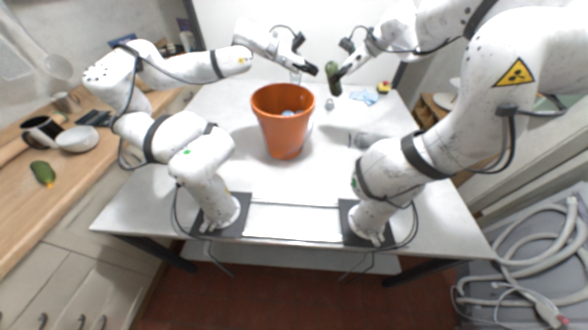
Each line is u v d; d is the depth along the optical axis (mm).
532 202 1237
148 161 461
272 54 616
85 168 760
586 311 649
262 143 954
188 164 423
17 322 582
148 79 534
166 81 558
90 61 1137
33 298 618
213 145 467
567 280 734
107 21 1216
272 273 1318
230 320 1143
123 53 465
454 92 1540
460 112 248
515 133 210
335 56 1263
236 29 557
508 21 190
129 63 463
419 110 1568
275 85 815
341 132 1030
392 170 318
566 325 680
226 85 1345
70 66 916
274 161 875
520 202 1207
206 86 1328
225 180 796
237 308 1182
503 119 205
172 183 778
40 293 632
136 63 459
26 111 887
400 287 1282
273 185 786
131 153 915
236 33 561
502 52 191
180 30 1505
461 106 244
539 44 179
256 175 818
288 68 647
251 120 1079
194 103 1180
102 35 1193
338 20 1112
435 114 1310
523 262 848
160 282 1262
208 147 459
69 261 709
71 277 719
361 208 582
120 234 703
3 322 553
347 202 713
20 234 582
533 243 915
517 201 1191
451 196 774
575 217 775
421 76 1809
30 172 739
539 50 180
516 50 184
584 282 685
